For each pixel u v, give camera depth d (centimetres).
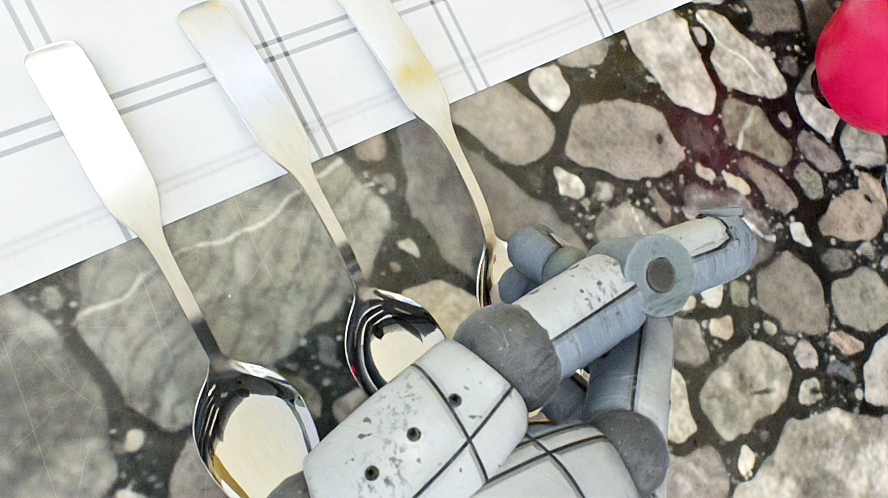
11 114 19.8
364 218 23.2
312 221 22.5
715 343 27.6
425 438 11.9
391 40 23.5
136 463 19.6
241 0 22.7
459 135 24.9
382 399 12.8
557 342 13.5
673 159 28.3
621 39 28.3
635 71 28.3
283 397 20.9
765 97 30.7
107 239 20.2
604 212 26.7
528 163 25.8
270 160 22.3
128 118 20.9
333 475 11.9
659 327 15.8
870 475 29.5
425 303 23.5
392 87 24.2
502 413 12.5
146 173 19.6
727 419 27.2
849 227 31.3
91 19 21.0
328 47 23.6
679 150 28.5
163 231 20.9
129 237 20.4
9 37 20.1
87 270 20.0
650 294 14.3
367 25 23.4
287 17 23.2
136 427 19.8
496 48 26.0
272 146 21.1
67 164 20.1
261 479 20.2
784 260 29.6
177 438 20.1
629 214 27.1
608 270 14.2
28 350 19.1
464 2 25.8
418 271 23.6
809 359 29.2
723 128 29.5
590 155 26.8
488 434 12.2
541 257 18.8
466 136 25.0
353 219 23.0
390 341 22.6
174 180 21.1
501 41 26.1
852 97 27.6
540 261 18.8
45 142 20.0
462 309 23.9
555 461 12.4
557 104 26.7
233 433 20.3
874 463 29.6
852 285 30.8
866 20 26.1
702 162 28.8
